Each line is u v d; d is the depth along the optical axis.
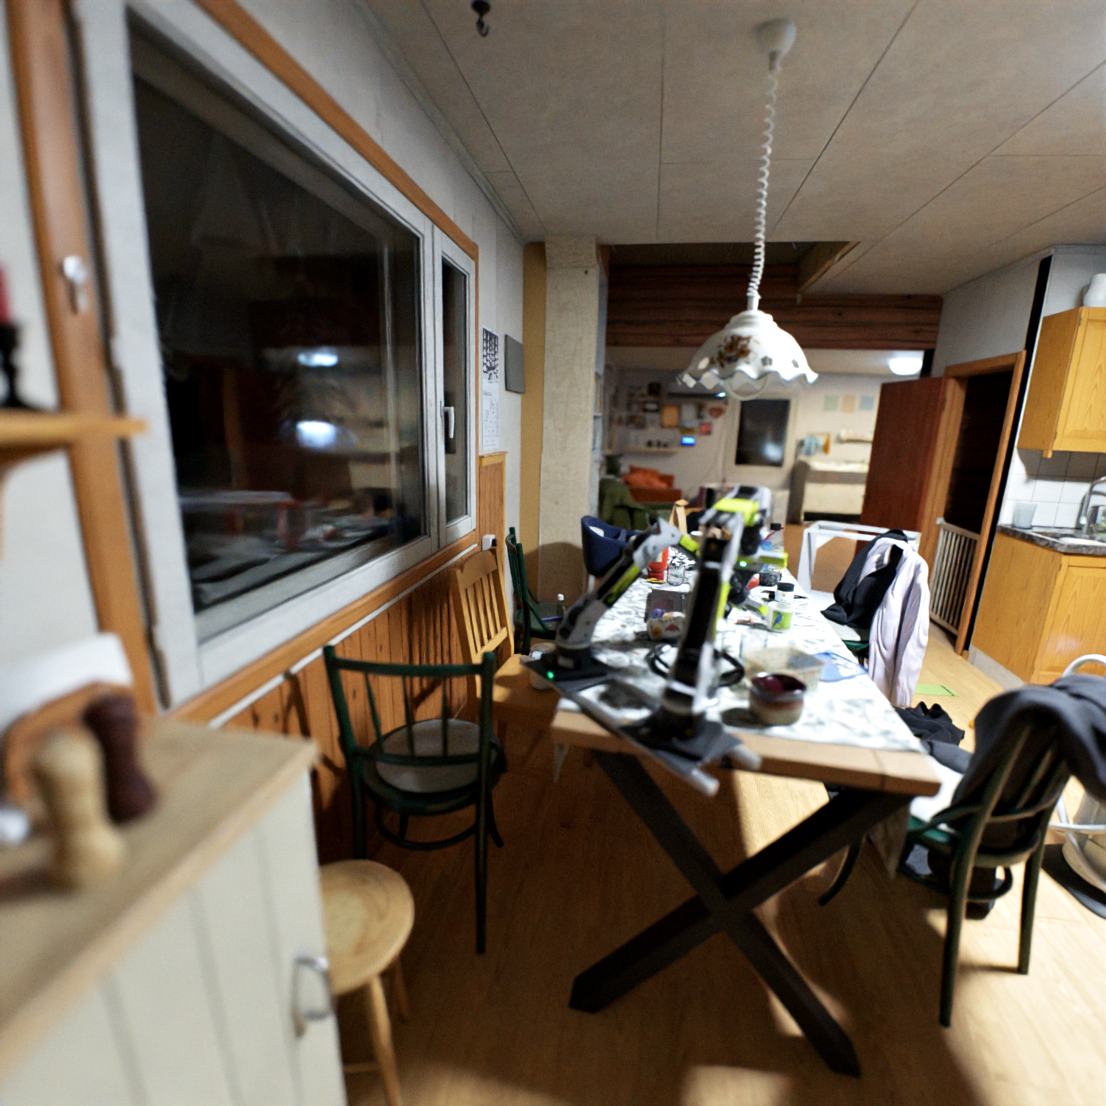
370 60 1.392
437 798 1.346
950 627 3.761
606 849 1.784
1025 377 2.979
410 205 1.641
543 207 2.603
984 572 3.250
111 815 0.532
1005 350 3.168
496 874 1.670
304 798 0.701
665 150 2.016
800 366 1.433
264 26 1.015
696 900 1.226
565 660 1.344
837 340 4.100
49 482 0.709
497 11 1.333
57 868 0.454
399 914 1.031
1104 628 2.659
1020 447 2.992
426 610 2.029
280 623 1.180
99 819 0.478
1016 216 2.440
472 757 1.318
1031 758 1.117
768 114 1.748
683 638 1.100
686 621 1.108
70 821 0.453
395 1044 1.187
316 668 1.342
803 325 4.119
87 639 0.775
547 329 3.206
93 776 0.467
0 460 0.585
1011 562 2.998
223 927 0.564
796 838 1.133
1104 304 2.602
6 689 0.571
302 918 0.710
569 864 1.718
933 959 1.410
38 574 0.703
